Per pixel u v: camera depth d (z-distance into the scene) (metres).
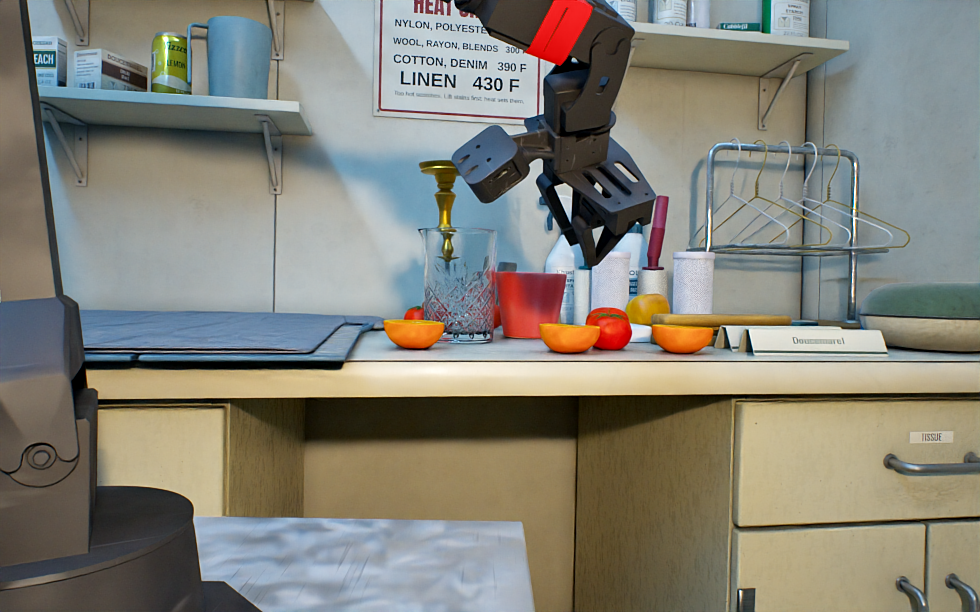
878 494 0.774
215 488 0.654
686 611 0.867
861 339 0.793
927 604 0.747
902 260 1.206
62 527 0.276
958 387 0.765
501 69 1.376
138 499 0.349
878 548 0.775
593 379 0.693
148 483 0.644
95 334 0.715
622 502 1.110
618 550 1.125
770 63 1.384
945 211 1.115
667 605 0.926
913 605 0.784
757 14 1.470
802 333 0.790
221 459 0.655
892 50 1.240
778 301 1.490
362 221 1.337
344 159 1.330
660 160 1.439
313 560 0.468
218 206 1.292
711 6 1.452
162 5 1.270
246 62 1.153
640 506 1.031
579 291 1.155
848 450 0.767
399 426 1.356
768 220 1.483
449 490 1.375
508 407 1.393
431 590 0.426
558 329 0.729
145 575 0.287
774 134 1.482
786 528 0.762
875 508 0.774
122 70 1.143
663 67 1.423
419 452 1.364
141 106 1.113
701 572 0.828
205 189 1.288
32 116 0.287
